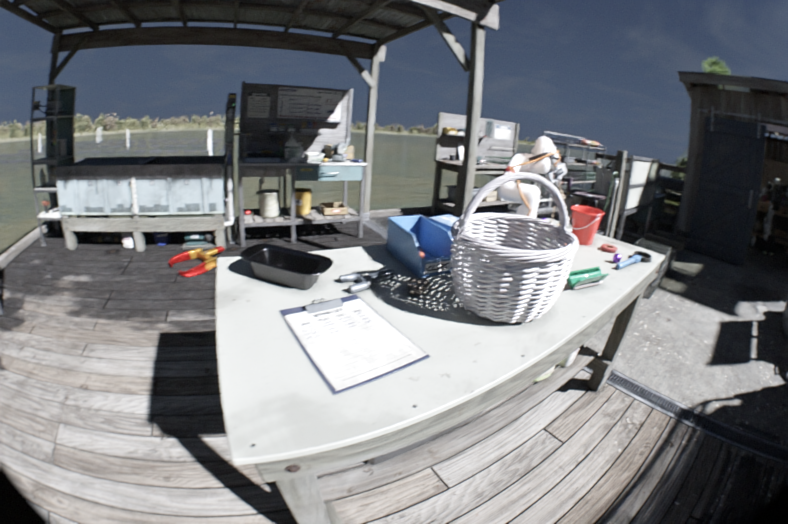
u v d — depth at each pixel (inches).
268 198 127.96
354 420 16.43
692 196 135.29
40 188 69.10
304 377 19.97
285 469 13.01
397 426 16.39
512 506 26.47
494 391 21.59
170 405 37.69
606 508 20.41
